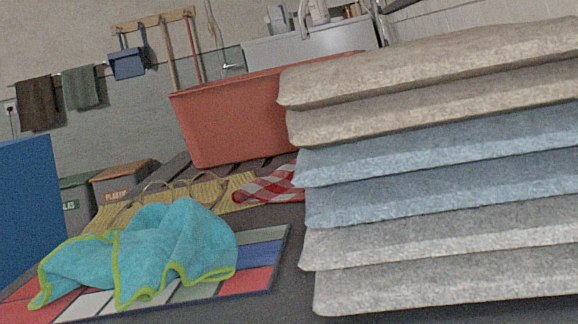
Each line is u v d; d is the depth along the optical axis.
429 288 0.399
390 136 0.426
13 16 4.569
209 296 0.508
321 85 0.408
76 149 4.403
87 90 4.309
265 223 0.690
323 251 0.420
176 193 0.970
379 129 0.398
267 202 0.783
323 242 0.429
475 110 0.392
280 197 0.783
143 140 4.309
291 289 0.492
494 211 0.414
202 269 0.563
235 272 0.549
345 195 0.422
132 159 4.316
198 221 0.595
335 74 0.420
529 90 0.389
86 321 0.528
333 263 0.413
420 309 0.416
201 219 0.601
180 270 0.532
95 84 4.302
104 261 0.587
